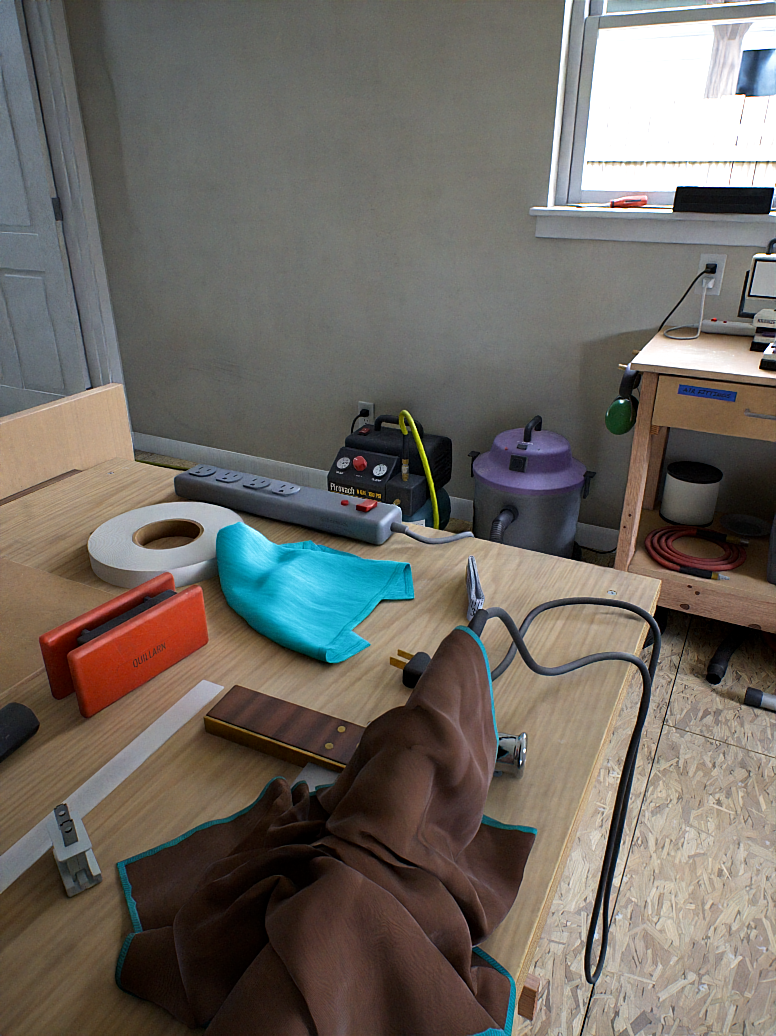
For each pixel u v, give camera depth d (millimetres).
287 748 519
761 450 2275
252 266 2865
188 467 3342
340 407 2930
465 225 2425
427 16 2236
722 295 2161
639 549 2142
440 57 2263
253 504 878
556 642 659
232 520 832
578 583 751
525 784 508
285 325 2900
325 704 583
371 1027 331
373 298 2680
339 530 832
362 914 340
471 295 2507
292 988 317
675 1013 1203
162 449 3467
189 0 2564
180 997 370
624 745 1753
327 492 880
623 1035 1173
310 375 2937
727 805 1591
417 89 2330
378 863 368
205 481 910
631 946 1305
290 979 320
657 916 1357
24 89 2884
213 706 581
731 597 1963
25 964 395
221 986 360
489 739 456
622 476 2509
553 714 573
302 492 879
